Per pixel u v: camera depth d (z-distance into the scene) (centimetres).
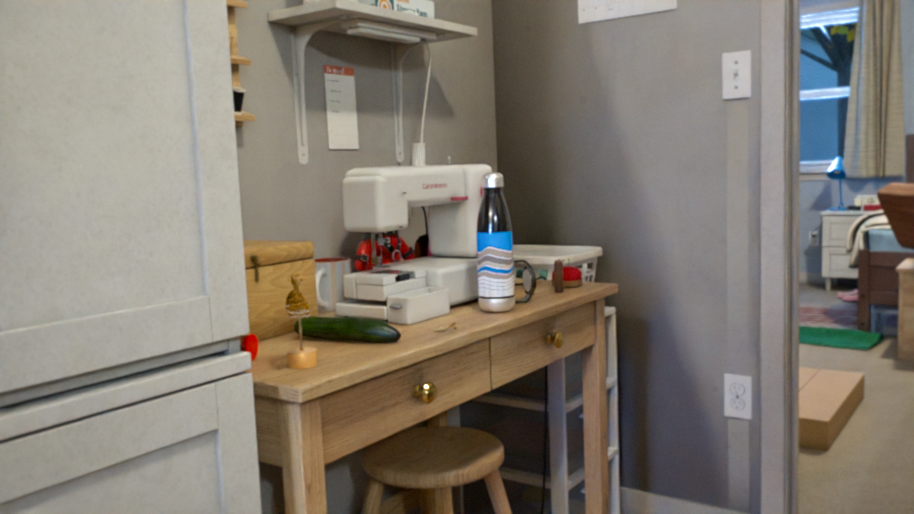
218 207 97.6
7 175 78.2
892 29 586.3
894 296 432.3
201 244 96.6
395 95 205.2
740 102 202.0
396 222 151.6
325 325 133.7
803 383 325.2
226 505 99.8
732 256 207.4
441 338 132.7
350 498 196.0
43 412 80.9
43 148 81.0
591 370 185.5
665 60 211.9
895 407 324.0
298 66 177.2
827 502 237.9
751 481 211.0
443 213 174.2
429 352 127.9
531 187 239.3
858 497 240.6
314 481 111.4
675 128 212.3
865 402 332.1
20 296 79.6
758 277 204.2
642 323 223.7
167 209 92.7
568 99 229.2
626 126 220.1
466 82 230.9
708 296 212.1
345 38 190.0
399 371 126.6
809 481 253.8
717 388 213.5
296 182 178.7
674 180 214.0
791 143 199.9
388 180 149.5
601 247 228.3
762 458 207.2
